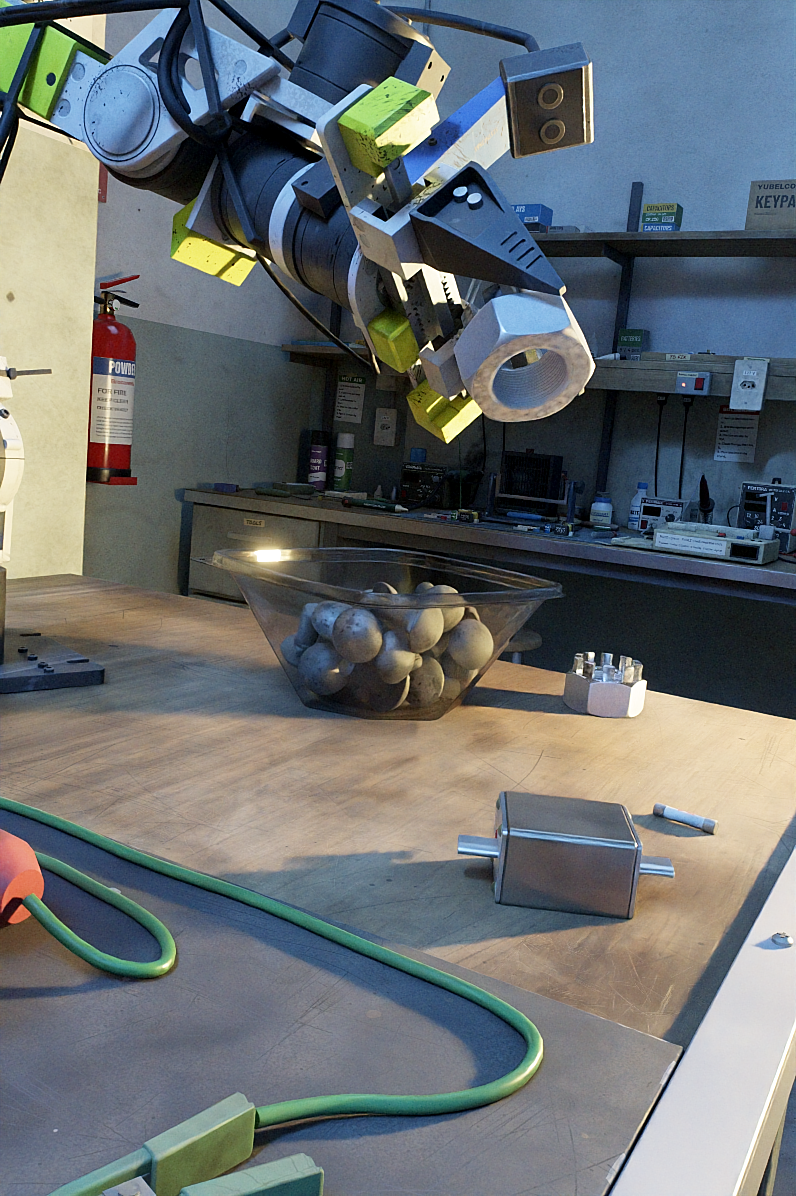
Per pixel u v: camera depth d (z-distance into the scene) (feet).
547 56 1.647
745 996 1.054
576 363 1.294
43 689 1.991
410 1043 0.923
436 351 1.505
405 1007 0.980
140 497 9.271
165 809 1.447
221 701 2.021
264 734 1.834
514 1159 0.786
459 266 1.309
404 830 1.450
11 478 1.976
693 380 8.274
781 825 1.610
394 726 1.958
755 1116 0.861
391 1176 0.756
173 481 9.614
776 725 2.230
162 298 9.121
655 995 1.069
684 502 8.742
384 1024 0.949
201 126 1.554
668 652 9.613
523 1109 0.846
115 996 0.954
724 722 2.215
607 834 1.242
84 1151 0.753
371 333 1.497
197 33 1.493
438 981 1.016
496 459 10.248
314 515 8.745
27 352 3.097
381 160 1.251
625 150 9.380
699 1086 0.896
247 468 10.542
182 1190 0.659
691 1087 0.893
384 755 1.777
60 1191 0.653
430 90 1.545
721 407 9.128
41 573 3.276
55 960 1.006
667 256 9.156
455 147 1.598
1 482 1.953
